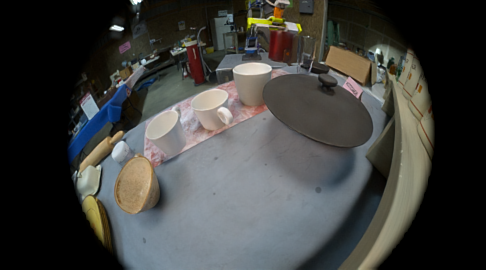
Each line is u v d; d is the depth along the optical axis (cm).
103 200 14.3
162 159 25.0
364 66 44.0
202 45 213.8
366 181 18.3
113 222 11.6
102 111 62.9
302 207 17.7
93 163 19.6
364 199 15.9
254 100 34.1
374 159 19.8
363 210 14.5
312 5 125.2
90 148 122.0
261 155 25.4
